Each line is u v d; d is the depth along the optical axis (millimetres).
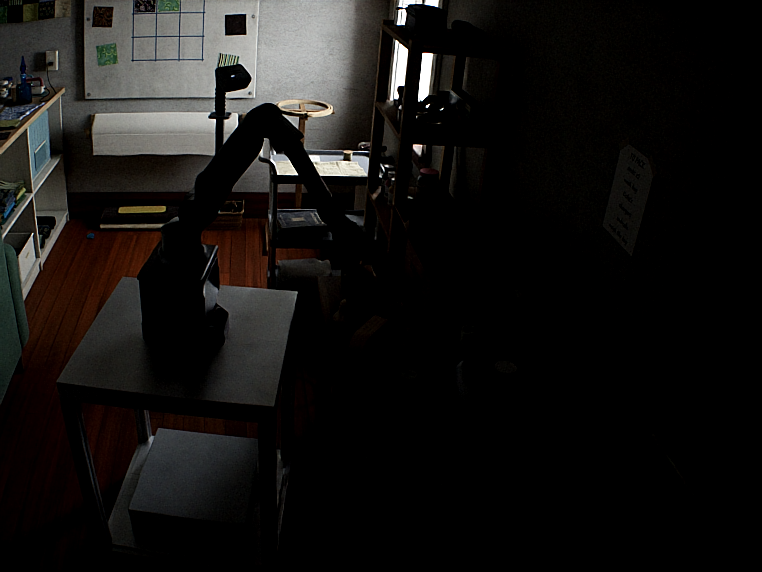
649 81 1320
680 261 1238
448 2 2727
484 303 1906
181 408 1566
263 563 1821
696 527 1135
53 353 2879
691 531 1150
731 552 1018
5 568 1806
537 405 1524
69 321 3121
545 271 1862
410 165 2108
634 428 1389
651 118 1323
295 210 3339
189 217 1568
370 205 2658
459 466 1465
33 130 3395
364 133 4256
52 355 2865
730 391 1074
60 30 3606
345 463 2238
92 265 3633
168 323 1661
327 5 3843
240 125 1465
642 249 1375
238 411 1567
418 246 2123
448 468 1445
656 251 1322
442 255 2154
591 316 1599
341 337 1881
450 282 1854
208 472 2033
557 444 1465
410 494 1375
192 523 1866
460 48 1993
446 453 1480
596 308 1574
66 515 2076
